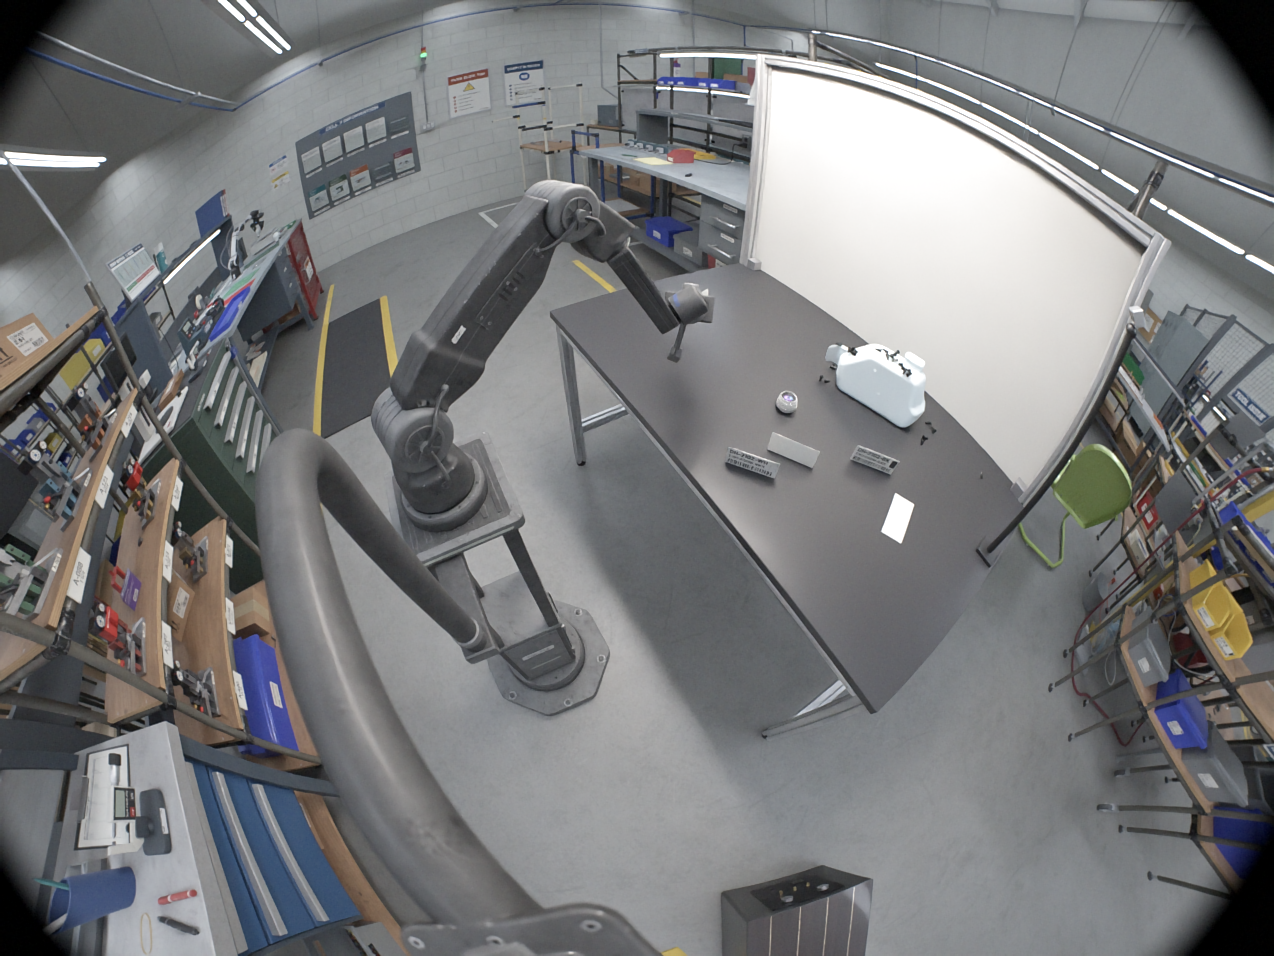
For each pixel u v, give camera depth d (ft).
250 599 3.533
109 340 2.531
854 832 2.851
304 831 1.714
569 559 5.094
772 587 2.539
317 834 2.156
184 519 3.179
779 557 2.485
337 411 6.818
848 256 3.569
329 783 2.658
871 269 3.401
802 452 2.844
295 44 3.201
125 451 2.620
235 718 1.853
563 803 3.368
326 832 2.230
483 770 3.543
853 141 2.653
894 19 8.459
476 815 3.201
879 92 1.956
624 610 4.699
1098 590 3.391
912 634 2.105
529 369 7.270
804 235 3.925
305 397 7.222
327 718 0.256
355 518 0.835
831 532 2.575
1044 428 2.249
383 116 8.825
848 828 2.906
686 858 2.945
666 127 7.920
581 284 9.150
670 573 4.968
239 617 3.360
